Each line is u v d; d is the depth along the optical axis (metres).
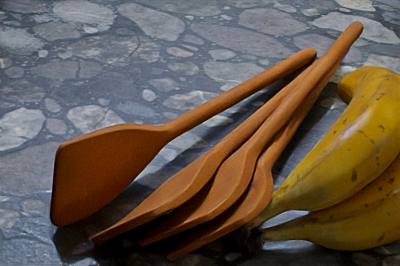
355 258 0.440
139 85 0.571
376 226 0.428
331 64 0.553
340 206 0.432
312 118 0.549
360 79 0.493
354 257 0.441
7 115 0.532
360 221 0.428
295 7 0.686
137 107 0.548
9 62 0.587
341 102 0.568
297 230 0.433
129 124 0.459
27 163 0.492
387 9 0.692
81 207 0.447
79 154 0.428
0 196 0.466
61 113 0.538
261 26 0.654
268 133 0.486
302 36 0.644
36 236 0.440
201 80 0.581
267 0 0.694
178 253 0.416
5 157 0.496
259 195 0.421
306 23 0.663
